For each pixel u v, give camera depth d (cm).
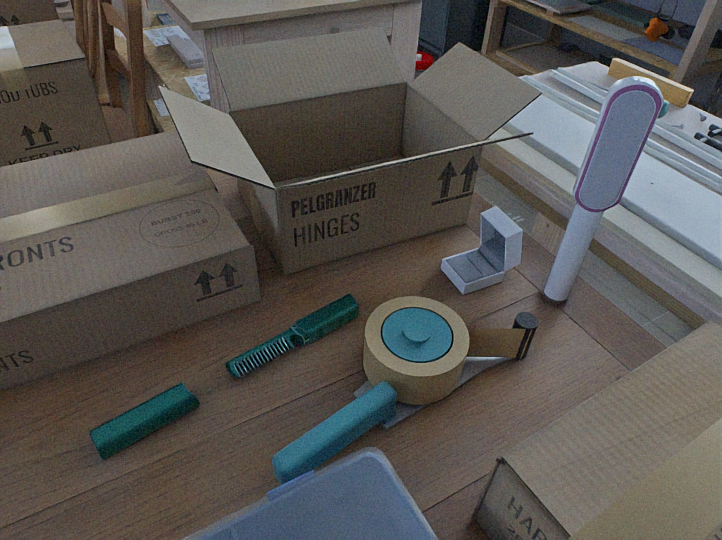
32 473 47.6
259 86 75.0
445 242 74.3
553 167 80.3
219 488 47.3
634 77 47.9
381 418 50.8
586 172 53.6
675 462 38.9
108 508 45.6
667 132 90.4
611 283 181.2
